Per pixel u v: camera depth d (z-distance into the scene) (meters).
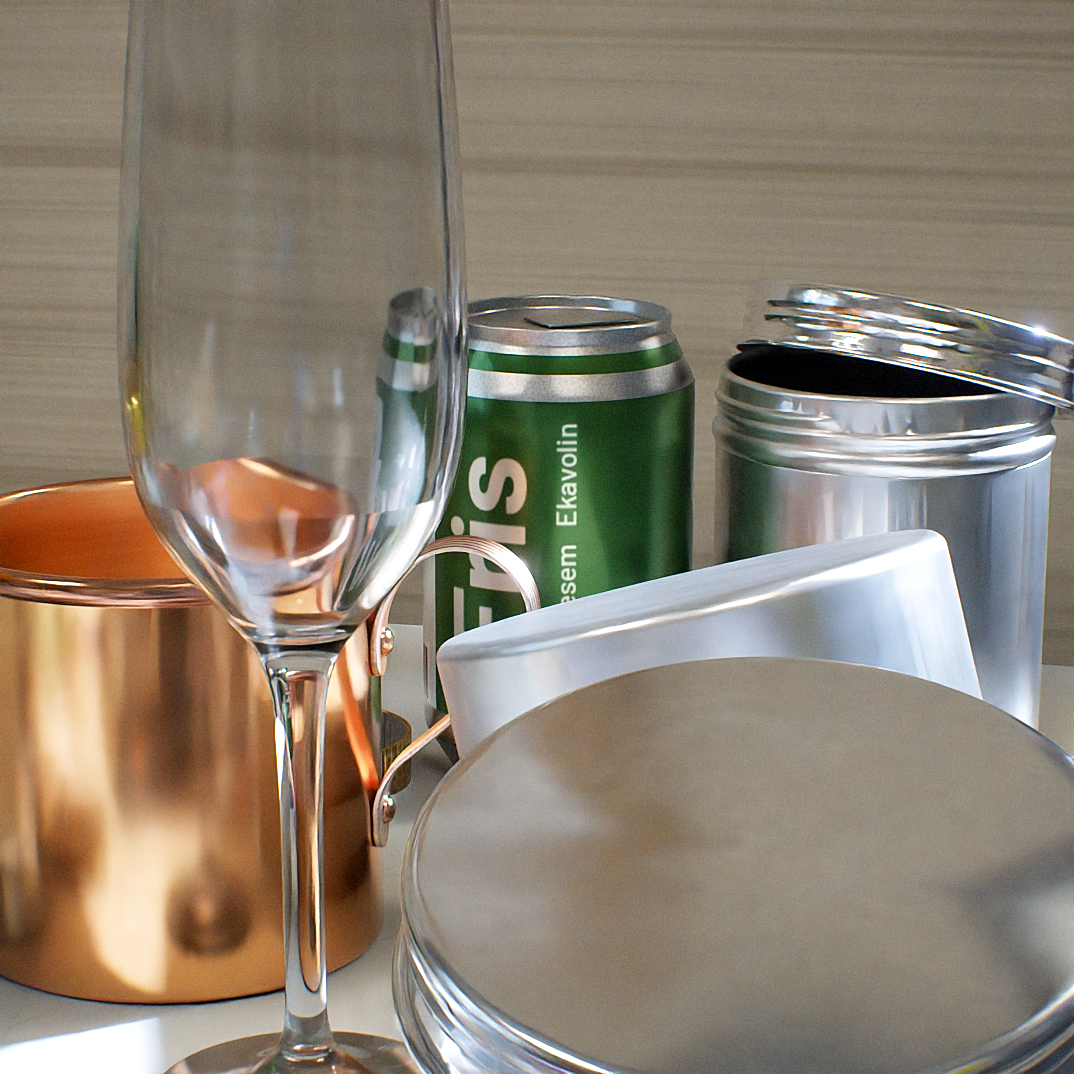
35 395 0.895
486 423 0.673
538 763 0.350
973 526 0.677
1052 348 0.683
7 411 0.898
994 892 0.326
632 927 0.323
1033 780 0.344
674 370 0.685
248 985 0.572
